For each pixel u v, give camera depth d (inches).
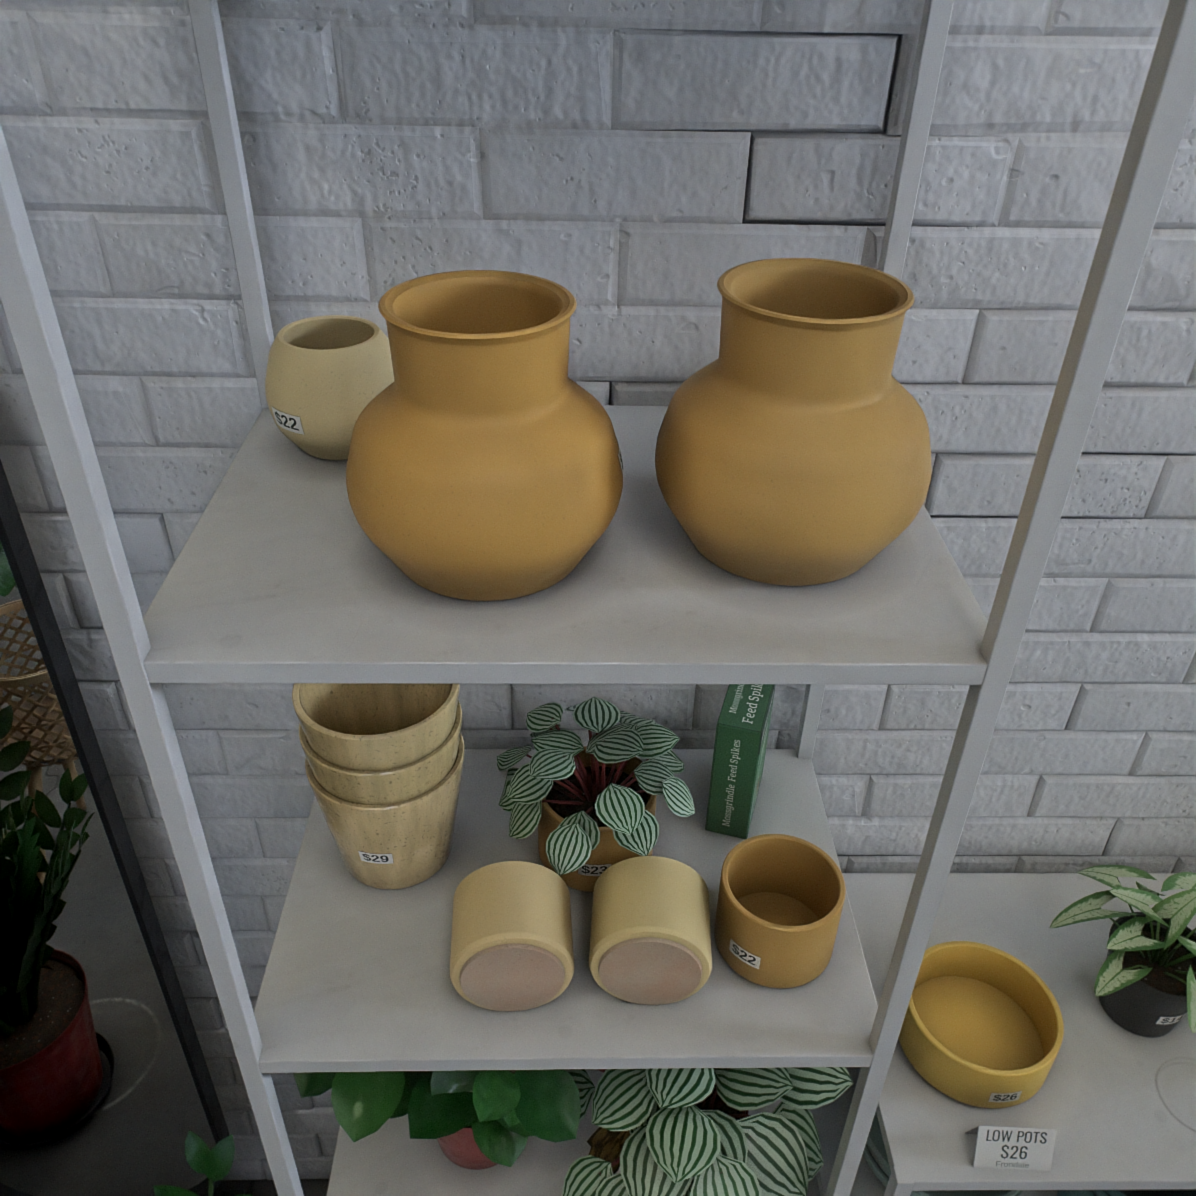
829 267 26.23
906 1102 40.36
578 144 31.62
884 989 32.09
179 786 25.92
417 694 38.14
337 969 35.47
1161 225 33.52
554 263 33.66
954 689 44.34
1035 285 34.47
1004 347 35.60
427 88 30.64
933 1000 43.68
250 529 28.44
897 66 31.03
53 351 19.56
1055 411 20.96
